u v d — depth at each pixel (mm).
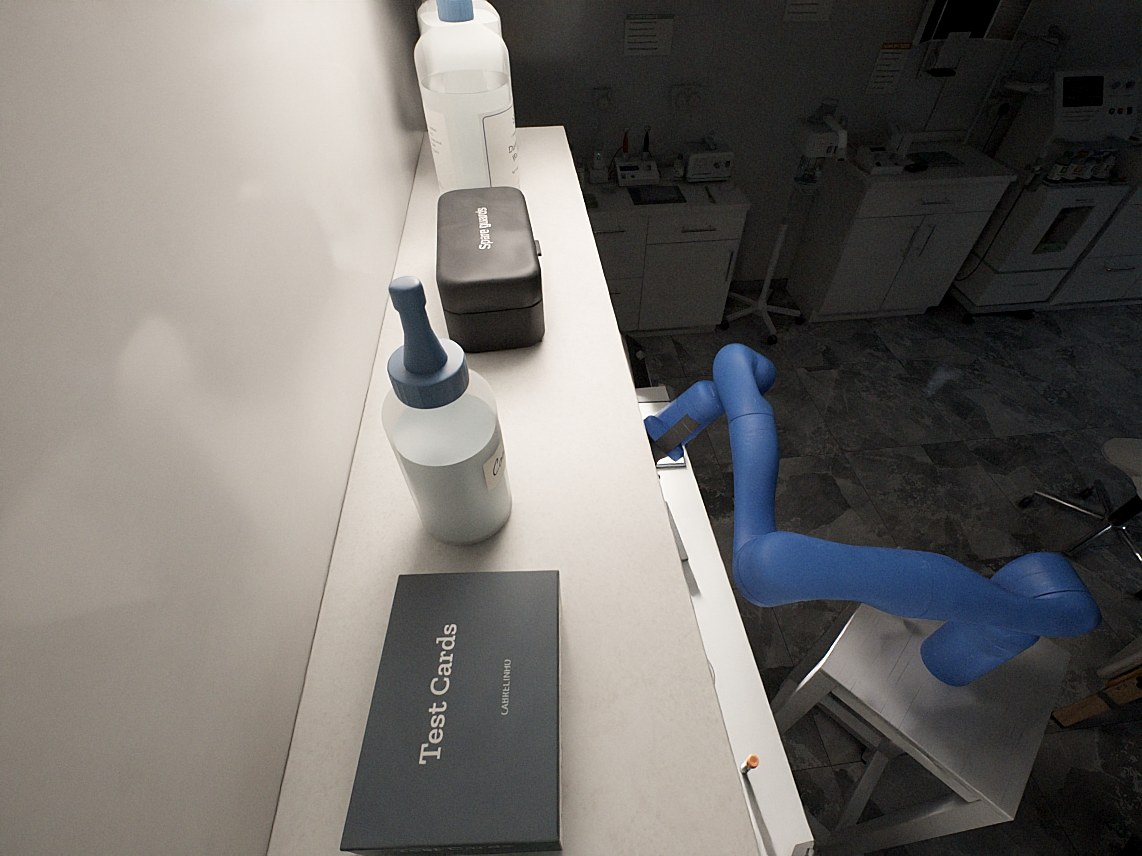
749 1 2309
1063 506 2305
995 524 2243
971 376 2868
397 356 268
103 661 163
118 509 173
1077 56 2634
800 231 3158
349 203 437
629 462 389
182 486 205
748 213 3034
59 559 151
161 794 181
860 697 947
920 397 2758
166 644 189
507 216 492
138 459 184
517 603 270
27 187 151
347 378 396
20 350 145
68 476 156
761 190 2943
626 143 2563
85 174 172
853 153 2733
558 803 214
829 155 2381
